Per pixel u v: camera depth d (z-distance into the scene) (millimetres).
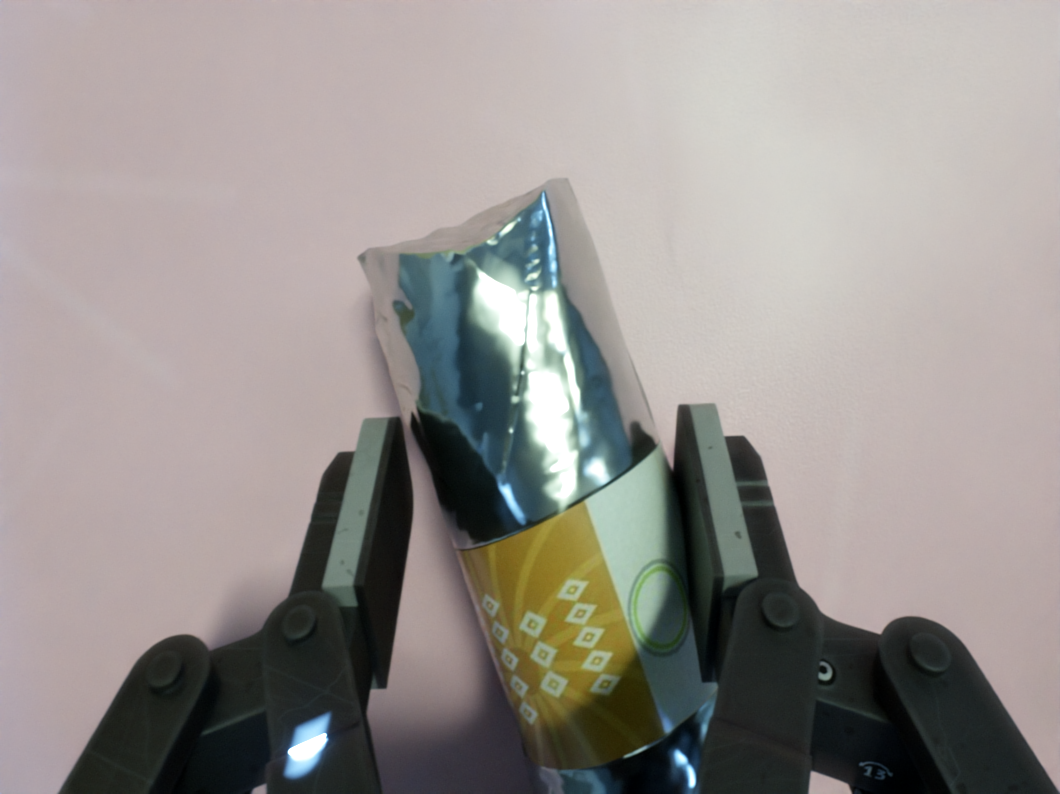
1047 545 171
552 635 133
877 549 173
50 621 187
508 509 133
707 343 173
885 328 171
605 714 132
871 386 172
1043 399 169
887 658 101
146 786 97
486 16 173
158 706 104
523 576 134
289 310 179
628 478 135
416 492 179
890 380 171
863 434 172
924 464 172
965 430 171
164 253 181
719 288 173
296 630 109
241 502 182
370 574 122
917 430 171
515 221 135
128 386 183
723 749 89
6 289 184
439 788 182
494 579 138
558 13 172
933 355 170
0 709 188
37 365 184
